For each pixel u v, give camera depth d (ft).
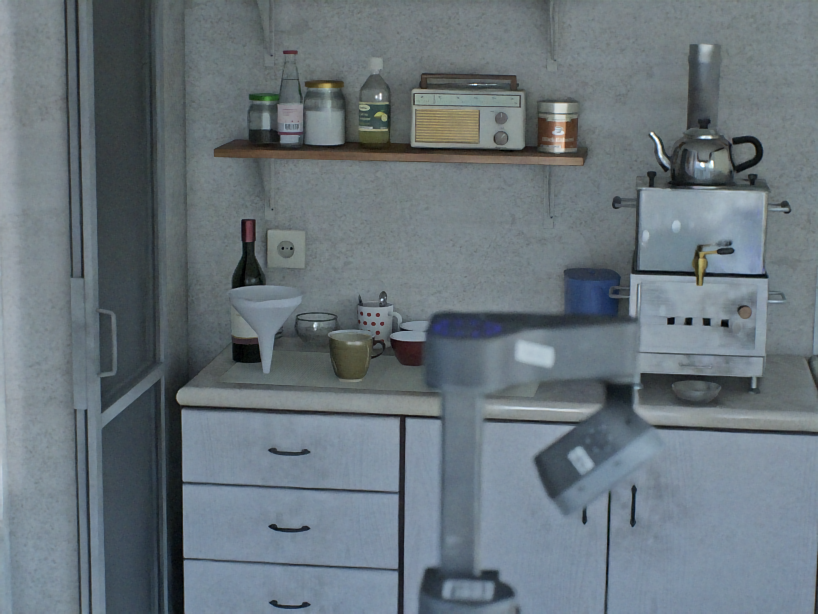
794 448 11.789
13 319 11.180
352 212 13.630
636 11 13.091
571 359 5.568
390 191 13.563
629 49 13.146
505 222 13.493
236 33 13.499
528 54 13.247
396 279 13.679
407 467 12.153
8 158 10.998
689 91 12.637
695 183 12.134
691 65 12.590
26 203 11.034
